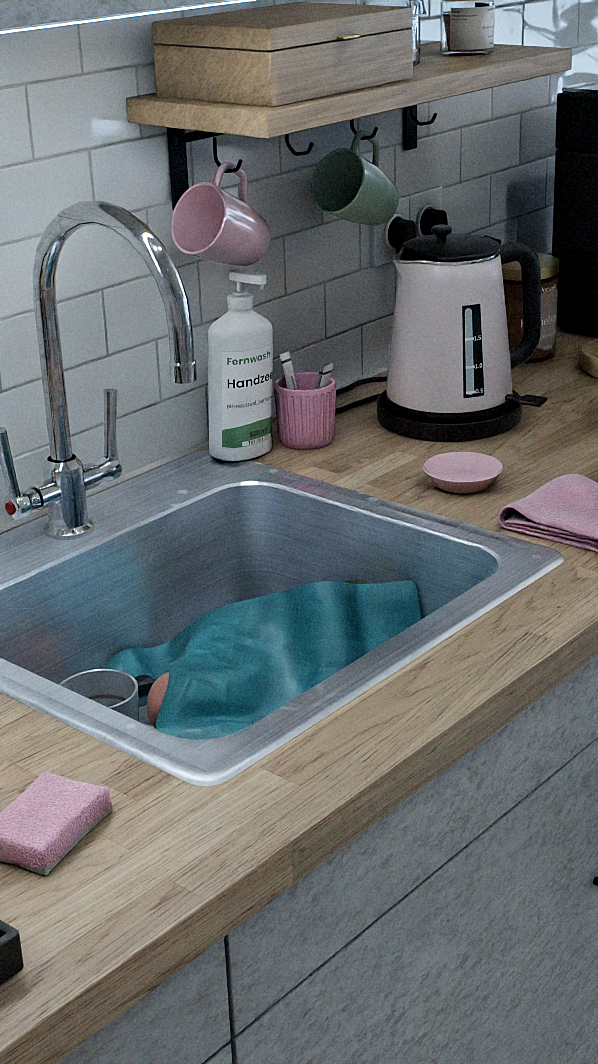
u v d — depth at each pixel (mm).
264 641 1594
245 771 1165
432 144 2019
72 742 1212
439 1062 1443
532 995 1570
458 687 1272
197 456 1775
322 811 1113
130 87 1588
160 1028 1084
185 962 1019
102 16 1200
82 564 1551
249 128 1485
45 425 1615
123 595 1604
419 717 1230
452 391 1789
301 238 1861
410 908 1323
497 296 1781
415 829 1295
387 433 1835
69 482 1551
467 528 1562
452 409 1797
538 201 2257
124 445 1714
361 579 1644
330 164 1825
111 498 1669
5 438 1486
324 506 1650
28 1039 916
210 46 1512
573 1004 1661
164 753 1187
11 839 1058
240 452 1747
